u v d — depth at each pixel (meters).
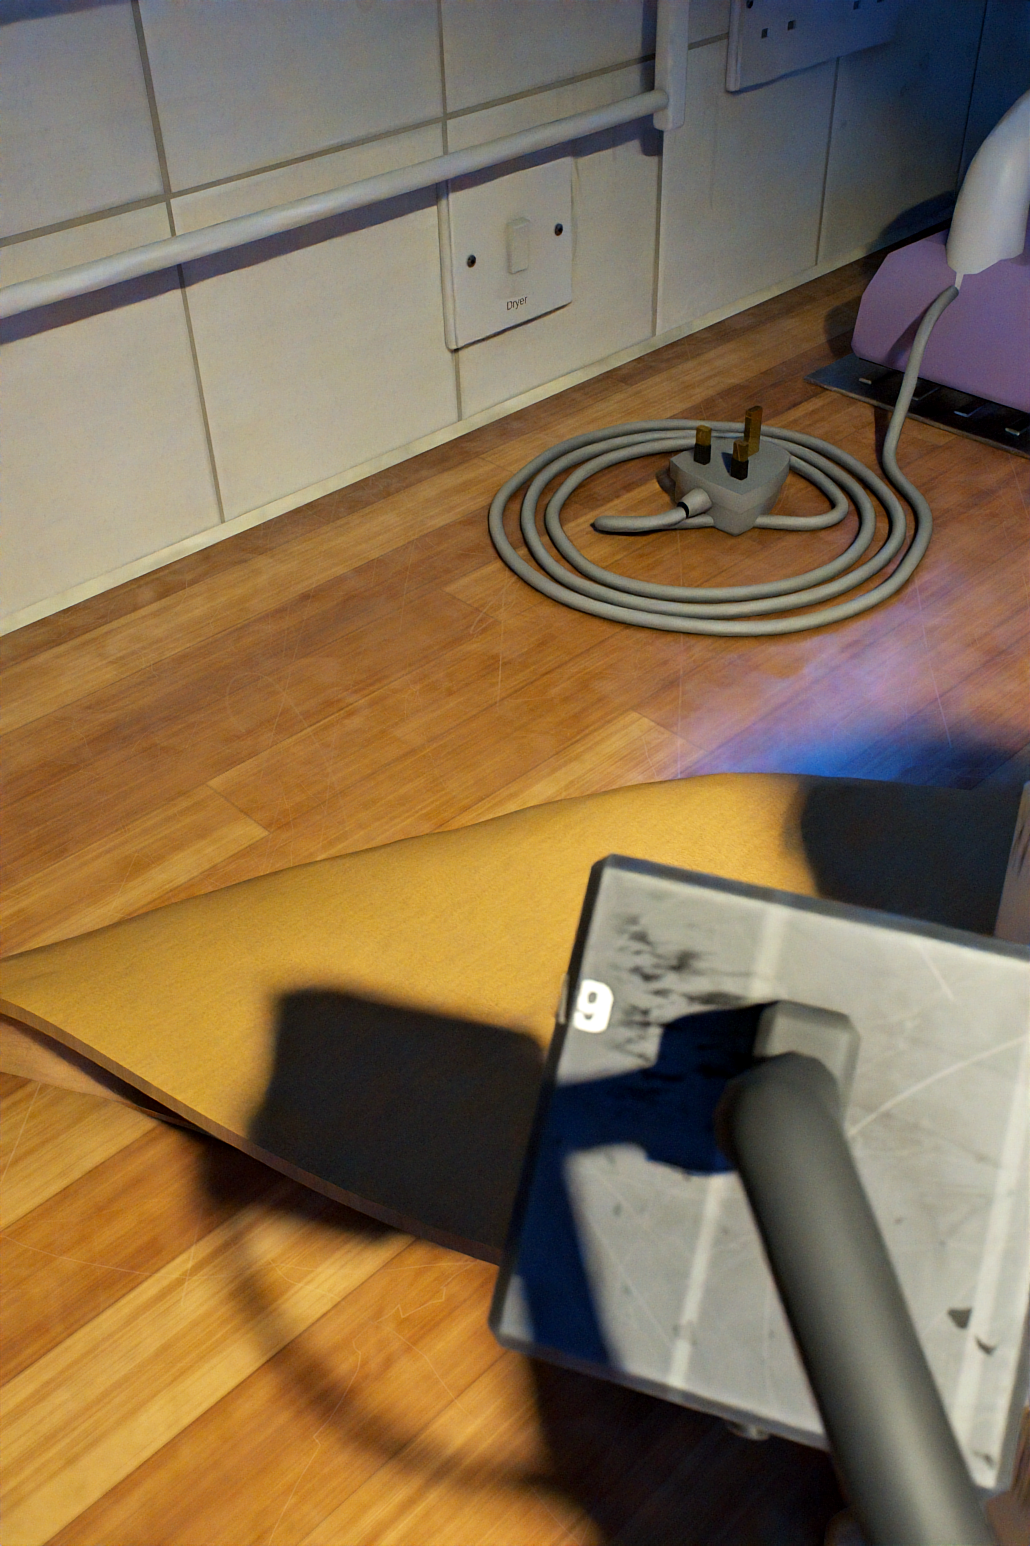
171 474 0.672
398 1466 0.354
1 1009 0.349
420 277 0.724
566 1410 0.363
